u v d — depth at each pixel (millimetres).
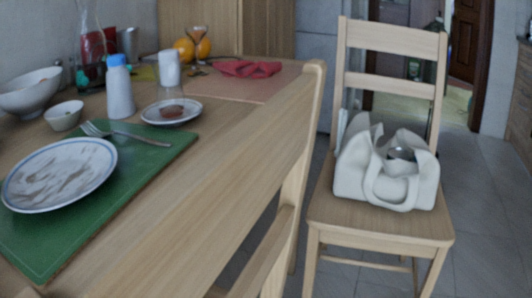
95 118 588
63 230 303
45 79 640
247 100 666
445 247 731
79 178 386
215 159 193
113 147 434
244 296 317
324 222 819
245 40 1190
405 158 870
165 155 455
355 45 1067
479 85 2398
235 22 1148
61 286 102
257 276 345
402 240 761
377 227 793
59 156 431
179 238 163
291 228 460
